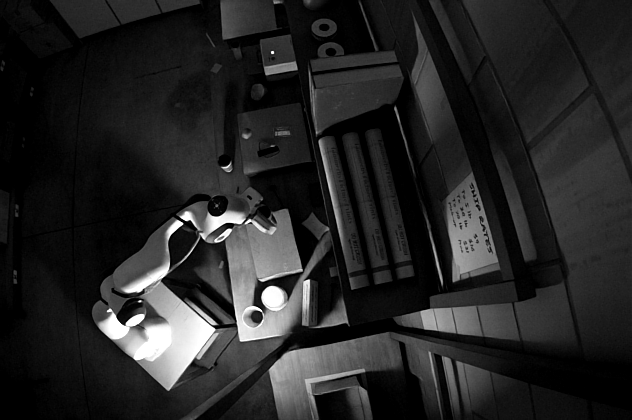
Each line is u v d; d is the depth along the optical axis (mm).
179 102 2941
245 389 1058
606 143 398
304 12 1433
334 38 1369
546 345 601
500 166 692
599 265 445
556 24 433
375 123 1246
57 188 2750
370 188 1167
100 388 2322
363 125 1245
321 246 1736
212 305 2286
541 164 555
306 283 1624
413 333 1523
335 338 2435
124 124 2897
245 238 1749
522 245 658
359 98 1073
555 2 421
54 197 2729
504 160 672
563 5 407
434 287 1123
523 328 684
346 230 1124
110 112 2935
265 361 1526
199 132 2859
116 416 2268
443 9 769
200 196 1205
